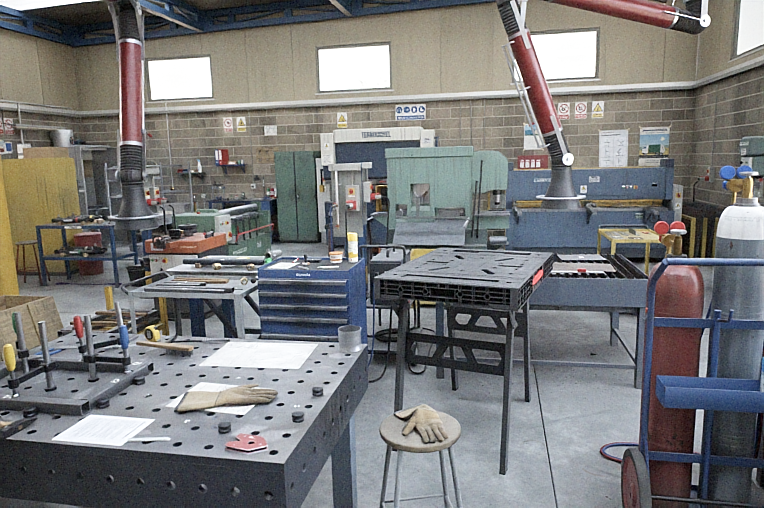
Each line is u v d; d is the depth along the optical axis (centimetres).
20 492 172.5
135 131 415.8
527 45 417.0
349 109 1127.6
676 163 1024.1
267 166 1182.1
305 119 1149.0
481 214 660.8
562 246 855.7
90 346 211.6
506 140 1077.0
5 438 170.0
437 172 671.7
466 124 1087.0
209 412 184.6
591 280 390.0
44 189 845.4
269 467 153.3
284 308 364.9
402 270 323.1
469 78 1074.7
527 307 359.3
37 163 840.4
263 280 364.7
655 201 838.9
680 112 1009.1
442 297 290.6
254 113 1168.6
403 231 678.7
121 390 203.6
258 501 155.9
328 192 1061.9
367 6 1090.5
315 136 1150.7
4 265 593.7
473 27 1058.2
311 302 364.1
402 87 1102.5
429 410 223.3
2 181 589.3
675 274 240.2
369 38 1099.7
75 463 166.4
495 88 1068.2
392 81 1104.5
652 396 252.3
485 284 282.2
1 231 589.0
